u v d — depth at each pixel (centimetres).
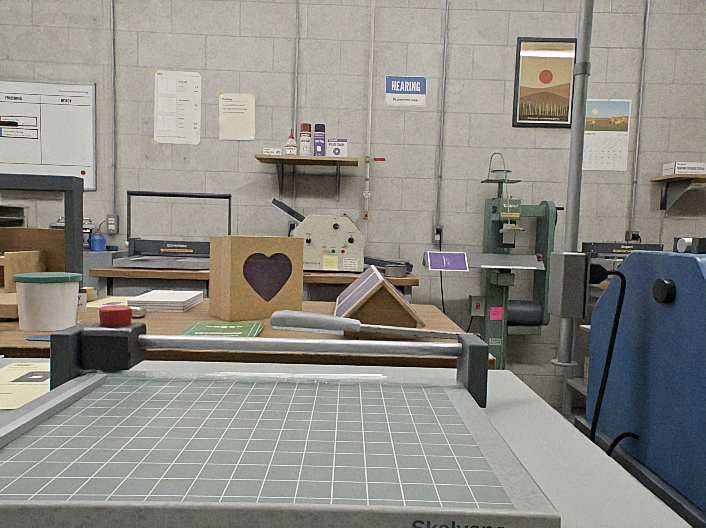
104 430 49.1
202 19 325.5
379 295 110.5
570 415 329.0
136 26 325.3
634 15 328.2
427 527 36.6
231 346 68.7
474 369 65.5
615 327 91.5
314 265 278.2
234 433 49.1
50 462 42.5
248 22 325.9
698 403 77.7
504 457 45.8
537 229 331.0
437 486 40.1
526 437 58.6
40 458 43.1
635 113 332.0
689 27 329.1
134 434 48.3
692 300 79.5
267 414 54.3
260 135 330.2
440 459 44.8
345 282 261.4
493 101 330.5
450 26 327.3
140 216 332.6
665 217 333.3
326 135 330.7
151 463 42.6
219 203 332.6
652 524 41.9
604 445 101.5
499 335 319.2
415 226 334.9
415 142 331.6
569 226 89.7
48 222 332.3
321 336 110.5
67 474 40.5
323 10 325.9
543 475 49.5
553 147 332.7
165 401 57.5
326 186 332.7
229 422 51.8
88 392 59.5
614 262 282.4
